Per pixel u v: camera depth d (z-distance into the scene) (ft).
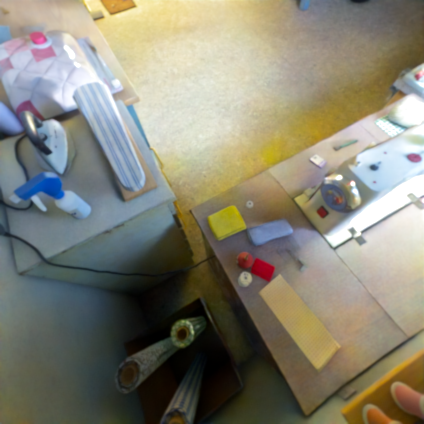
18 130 2.636
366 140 2.654
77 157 2.269
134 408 2.521
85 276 2.478
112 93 2.936
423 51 6.983
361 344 1.815
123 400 2.389
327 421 1.526
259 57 7.274
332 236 2.170
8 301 1.647
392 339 1.829
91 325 2.433
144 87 6.856
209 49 7.528
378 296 1.954
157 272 3.763
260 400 2.288
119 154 1.885
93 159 2.254
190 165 5.605
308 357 1.779
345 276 2.026
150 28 8.087
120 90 2.957
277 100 6.458
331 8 8.143
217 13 8.346
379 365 1.741
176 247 3.233
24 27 3.520
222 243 2.185
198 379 2.449
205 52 7.470
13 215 2.016
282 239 2.185
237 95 6.598
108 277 2.838
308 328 1.856
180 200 5.198
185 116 6.312
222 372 3.433
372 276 2.022
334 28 7.695
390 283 1.996
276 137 5.895
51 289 2.107
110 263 2.533
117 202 2.041
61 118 2.769
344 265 2.066
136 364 1.873
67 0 3.816
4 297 1.634
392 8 7.907
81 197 2.074
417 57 6.898
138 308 4.105
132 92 2.936
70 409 1.737
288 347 1.813
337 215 1.907
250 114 6.268
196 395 2.083
